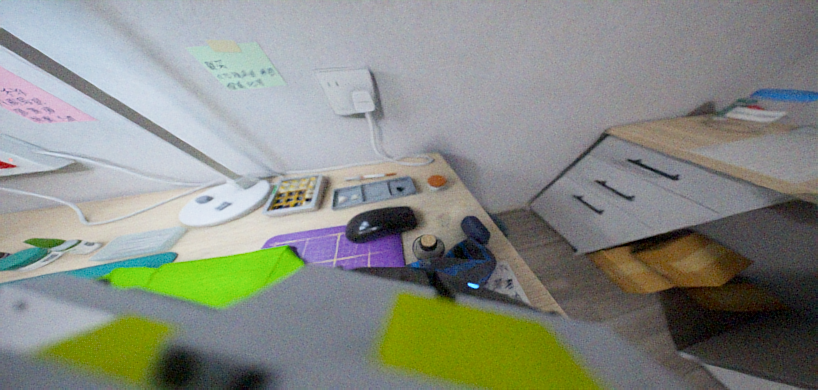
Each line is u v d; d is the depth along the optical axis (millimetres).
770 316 640
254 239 275
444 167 417
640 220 571
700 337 614
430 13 247
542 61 343
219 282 220
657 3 302
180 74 242
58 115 249
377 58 278
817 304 585
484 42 293
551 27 296
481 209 308
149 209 338
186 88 256
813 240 563
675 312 671
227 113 296
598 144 670
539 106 440
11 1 171
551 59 344
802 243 580
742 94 603
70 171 317
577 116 505
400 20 246
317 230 282
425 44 277
